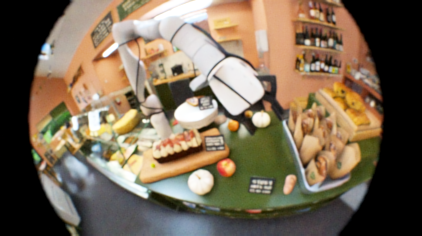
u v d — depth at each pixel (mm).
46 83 1914
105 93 2734
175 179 517
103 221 844
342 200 488
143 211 1068
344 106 302
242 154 558
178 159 574
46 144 1565
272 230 668
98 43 1736
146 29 261
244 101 228
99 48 1835
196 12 1962
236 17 1877
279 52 1366
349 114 264
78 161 2065
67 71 2595
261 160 499
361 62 710
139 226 885
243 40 2166
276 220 739
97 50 1874
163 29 222
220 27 1970
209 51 215
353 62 840
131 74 438
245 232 741
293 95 1691
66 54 1744
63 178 1491
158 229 871
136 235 774
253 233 709
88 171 1735
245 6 1669
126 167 914
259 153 534
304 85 1522
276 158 480
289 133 496
